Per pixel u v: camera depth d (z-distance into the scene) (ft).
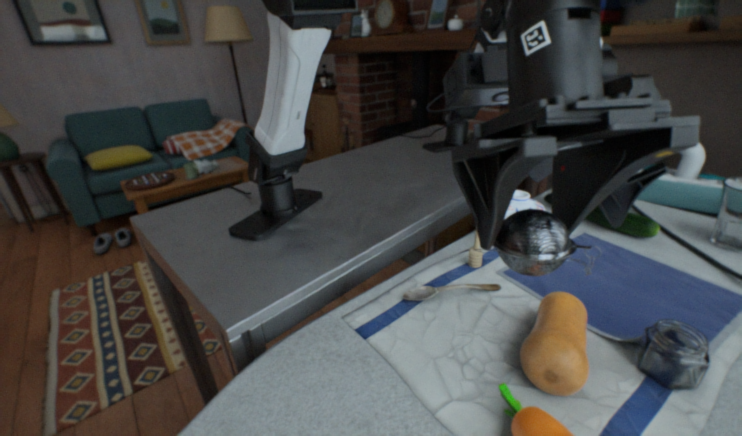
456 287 1.530
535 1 0.705
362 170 2.781
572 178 0.896
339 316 1.455
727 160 5.206
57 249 8.009
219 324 1.278
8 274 7.147
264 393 1.144
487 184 0.857
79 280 6.827
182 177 7.881
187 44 10.606
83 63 9.268
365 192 2.358
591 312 1.397
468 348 1.269
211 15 9.903
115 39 9.520
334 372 1.205
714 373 1.127
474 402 1.077
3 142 8.186
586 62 0.689
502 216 0.823
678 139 0.648
